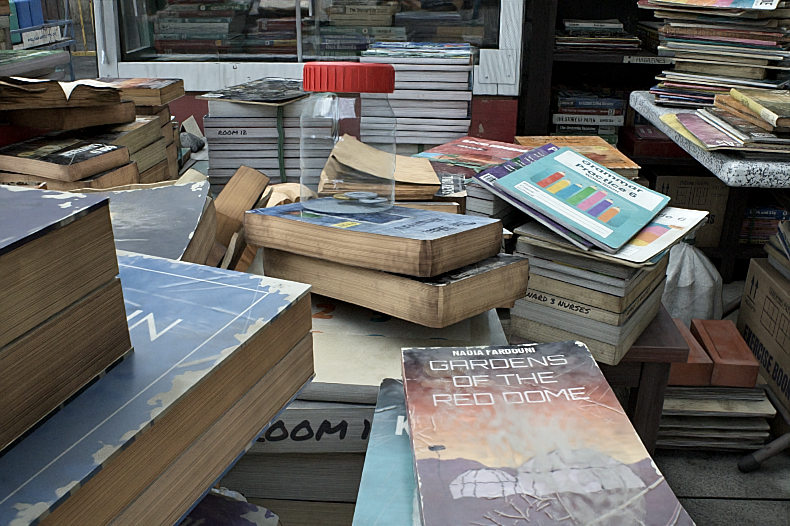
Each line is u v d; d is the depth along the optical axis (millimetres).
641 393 1147
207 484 152
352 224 498
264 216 521
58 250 127
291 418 460
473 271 485
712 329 1720
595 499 279
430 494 282
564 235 986
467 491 284
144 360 149
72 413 131
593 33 2318
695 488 1548
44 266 124
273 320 168
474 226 498
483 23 2019
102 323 142
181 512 144
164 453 136
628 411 1201
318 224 493
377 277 480
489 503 278
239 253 690
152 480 133
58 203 135
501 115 1878
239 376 157
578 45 2314
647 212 1093
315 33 1910
